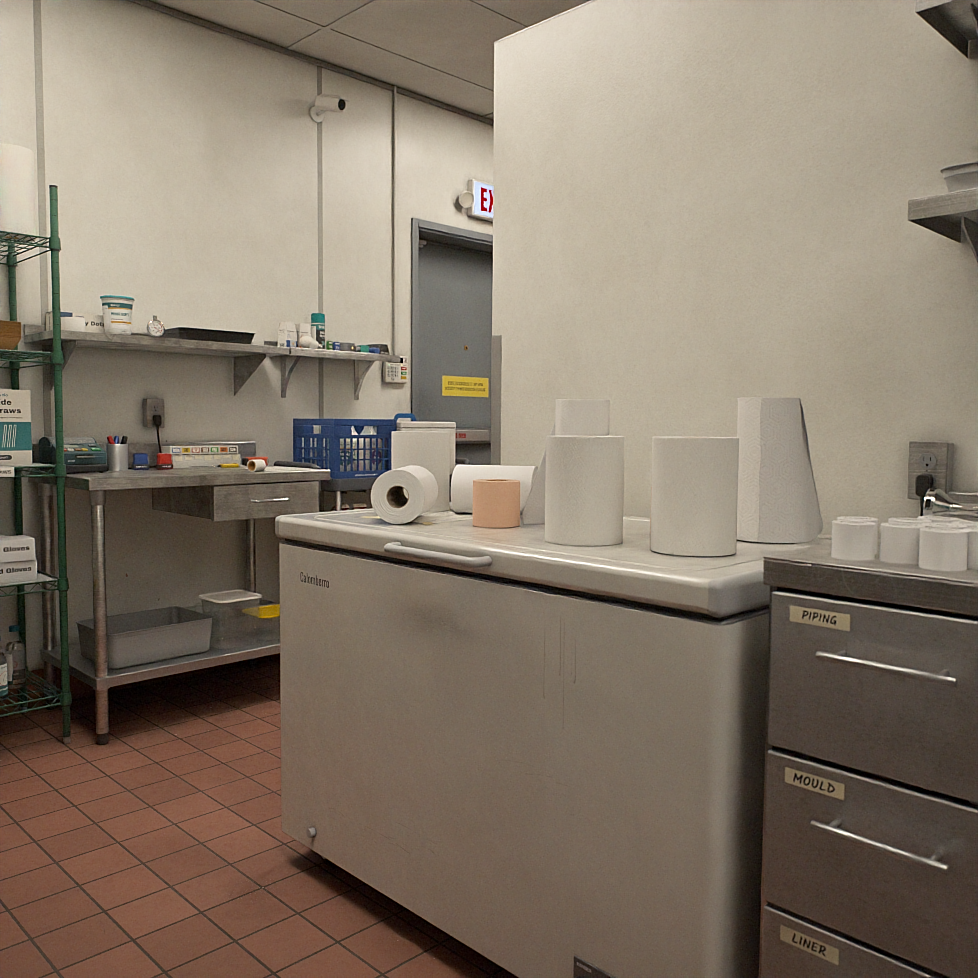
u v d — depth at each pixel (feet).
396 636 6.002
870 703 3.827
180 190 11.977
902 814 3.749
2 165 9.192
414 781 5.927
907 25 5.840
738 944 4.477
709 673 4.279
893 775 3.770
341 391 13.984
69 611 11.241
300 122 13.219
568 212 7.952
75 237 11.059
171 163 11.870
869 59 6.023
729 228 6.822
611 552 5.148
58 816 7.987
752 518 5.620
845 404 6.236
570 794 4.944
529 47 8.203
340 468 12.515
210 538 12.546
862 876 3.883
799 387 6.472
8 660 9.859
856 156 6.111
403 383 14.854
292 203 13.194
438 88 14.476
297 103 13.166
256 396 12.940
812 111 6.320
